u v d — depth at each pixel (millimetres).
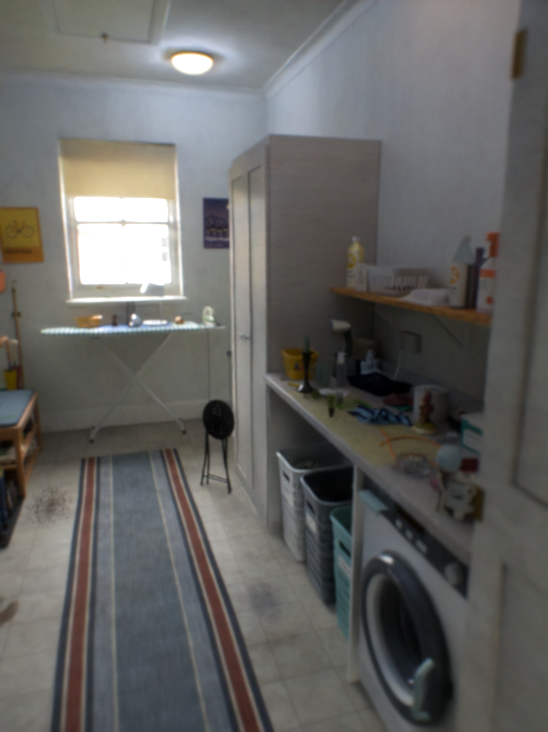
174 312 4615
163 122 4274
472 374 2077
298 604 2341
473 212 2009
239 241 3160
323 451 2873
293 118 3865
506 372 994
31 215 4142
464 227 2067
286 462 2614
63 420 4518
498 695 1089
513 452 990
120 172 4297
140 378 4651
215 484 3515
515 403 977
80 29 3106
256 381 2979
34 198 4126
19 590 2439
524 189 922
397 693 1547
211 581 2496
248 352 3086
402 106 2441
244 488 3456
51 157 4100
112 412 4626
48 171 4114
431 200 2268
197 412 4841
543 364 916
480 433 1645
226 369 4857
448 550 1309
